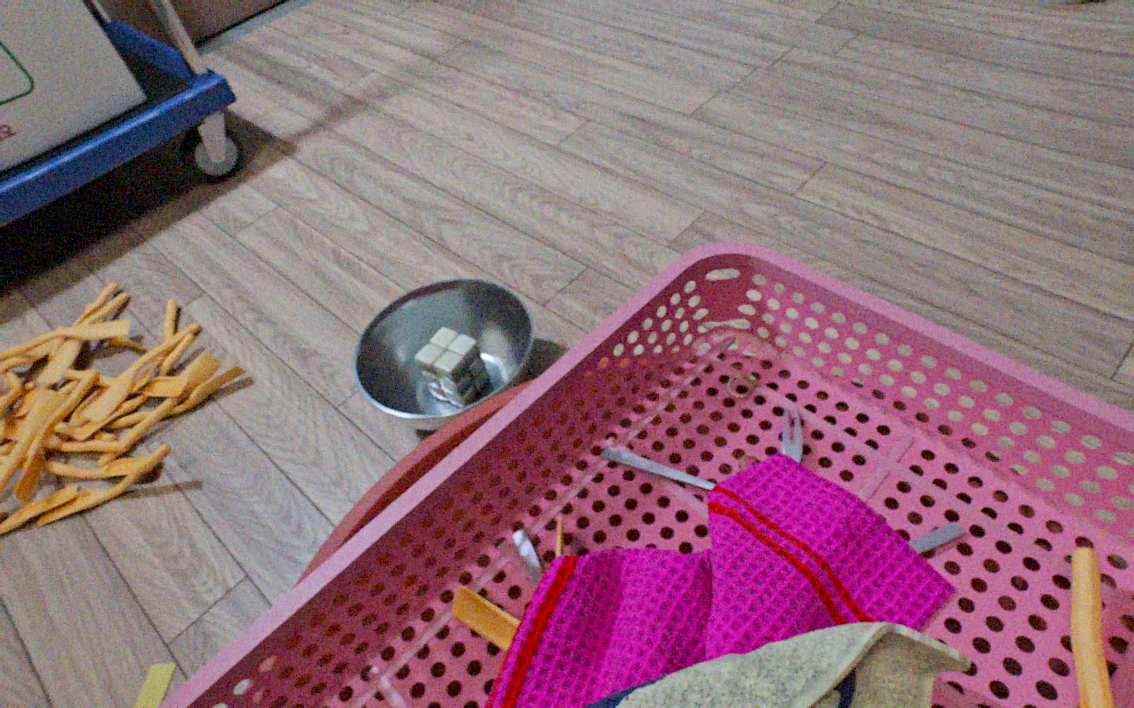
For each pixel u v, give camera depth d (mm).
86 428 871
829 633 385
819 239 936
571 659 404
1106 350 764
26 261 1156
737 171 1055
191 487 812
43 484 846
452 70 1387
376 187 1159
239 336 968
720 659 374
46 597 746
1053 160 974
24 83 980
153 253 1123
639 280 932
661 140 1135
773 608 403
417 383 847
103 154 1052
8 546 795
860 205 968
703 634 406
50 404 884
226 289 1038
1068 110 1040
